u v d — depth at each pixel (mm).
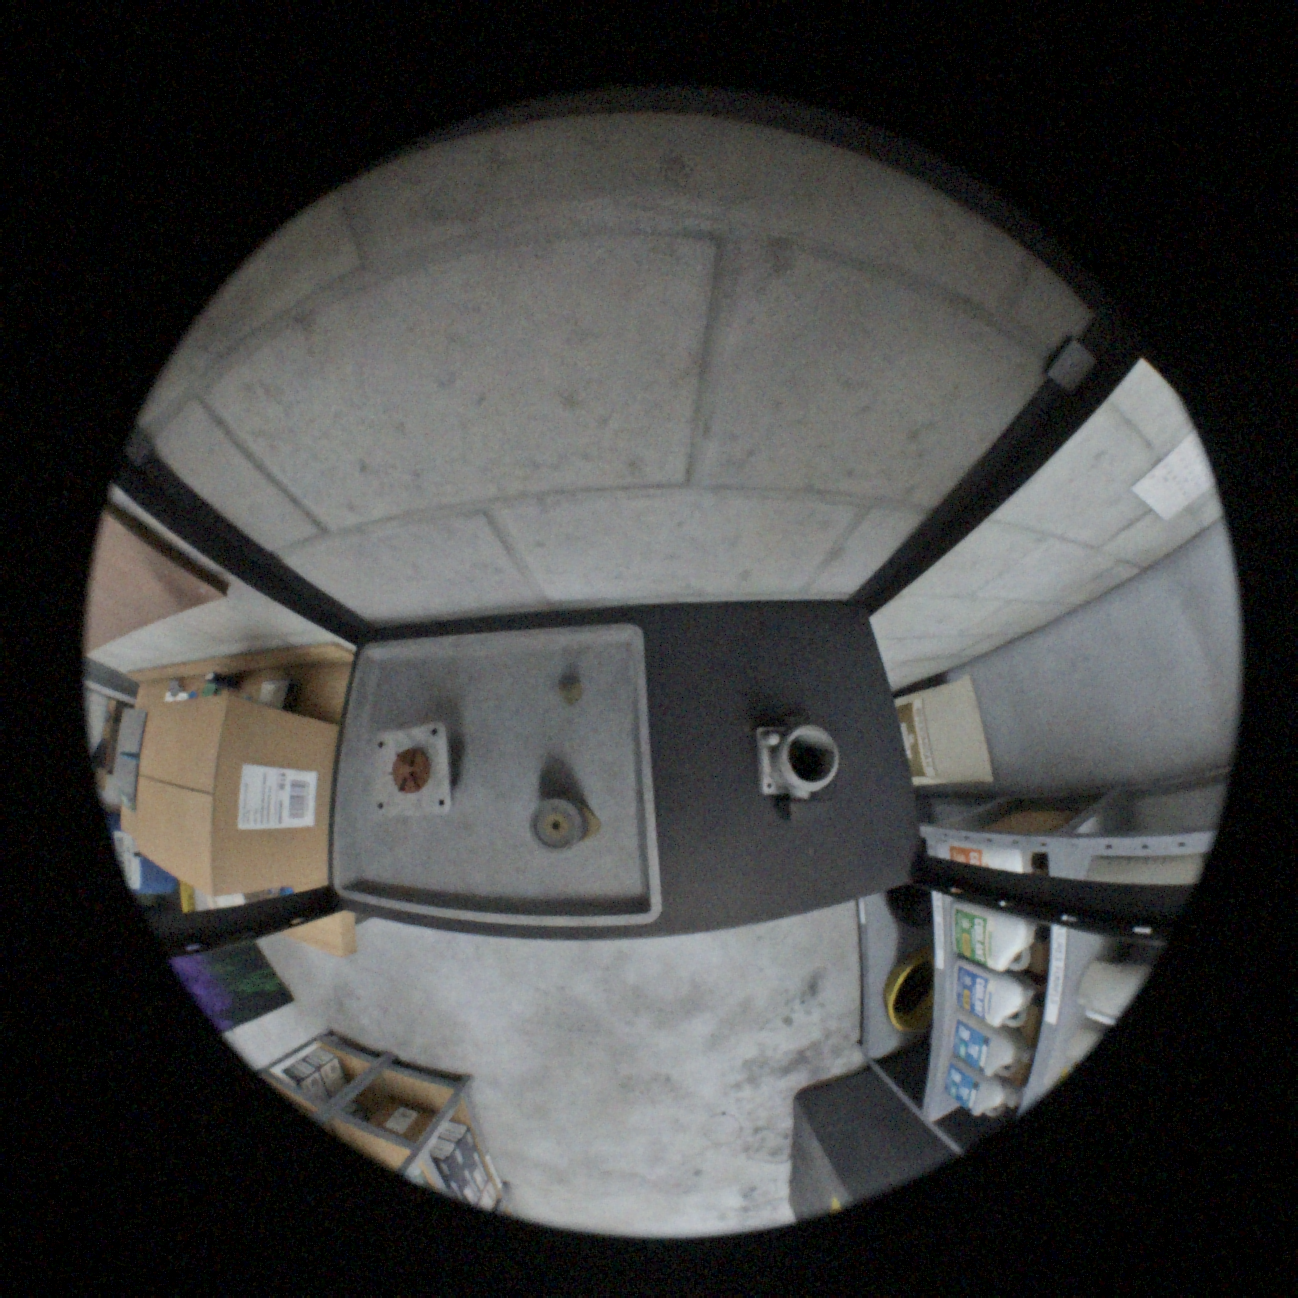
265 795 306
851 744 413
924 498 287
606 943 1047
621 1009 941
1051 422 157
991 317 108
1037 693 723
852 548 376
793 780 330
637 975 1002
